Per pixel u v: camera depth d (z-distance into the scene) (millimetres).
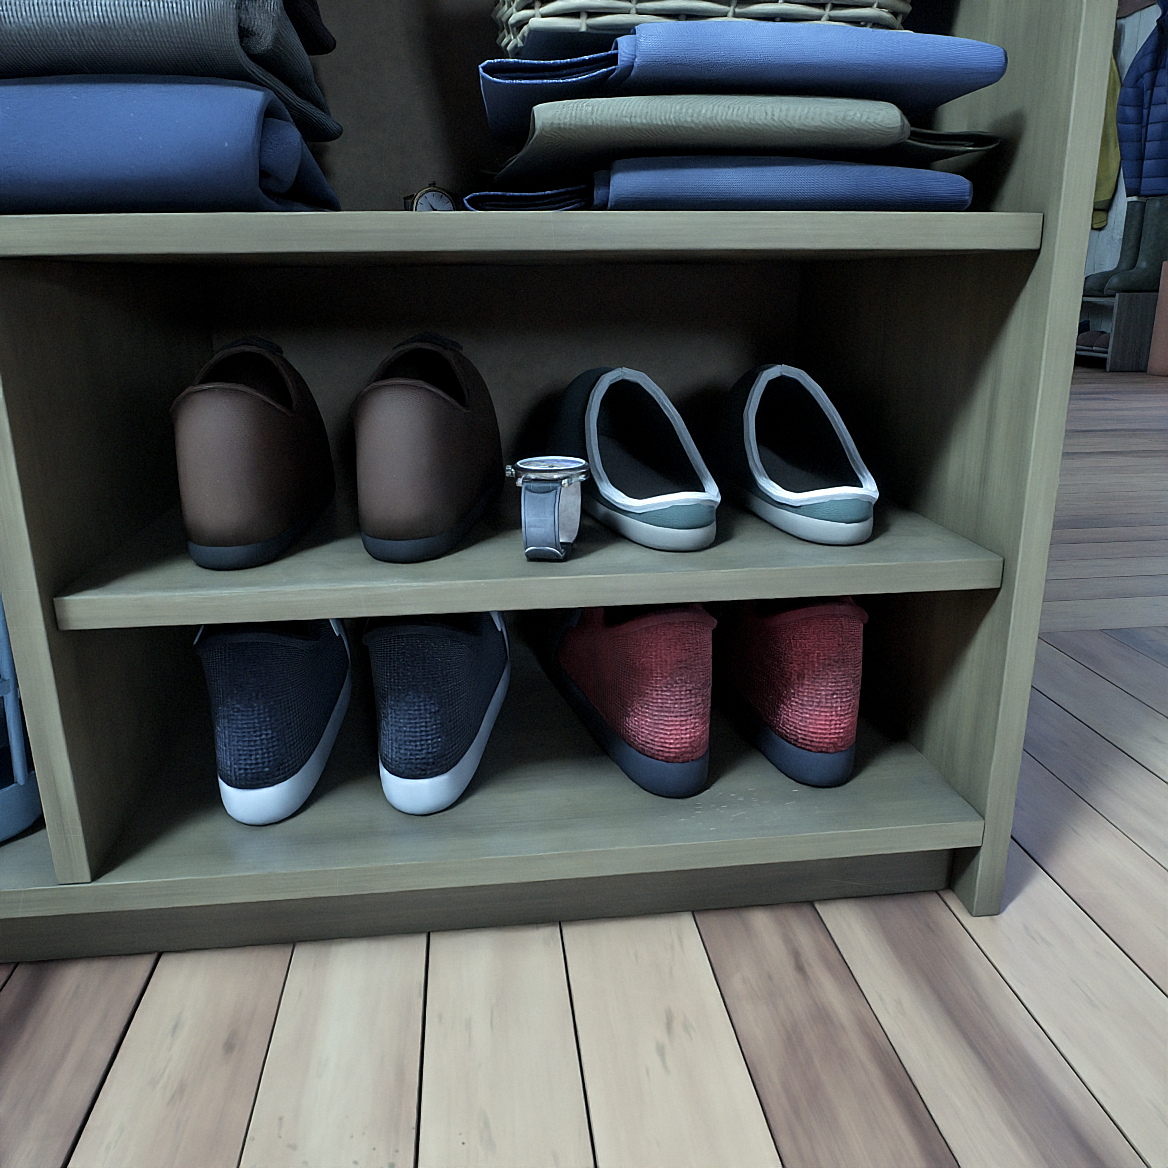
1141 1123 443
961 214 480
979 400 558
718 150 506
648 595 518
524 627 898
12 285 454
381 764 595
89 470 538
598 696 654
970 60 466
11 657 530
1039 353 497
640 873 588
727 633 704
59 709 488
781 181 477
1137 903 602
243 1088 469
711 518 557
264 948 569
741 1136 440
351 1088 469
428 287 818
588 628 657
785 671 605
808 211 472
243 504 518
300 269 802
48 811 502
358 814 583
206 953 565
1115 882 624
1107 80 458
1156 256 4018
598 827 567
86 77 443
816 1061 483
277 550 544
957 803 589
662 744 587
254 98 441
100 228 437
